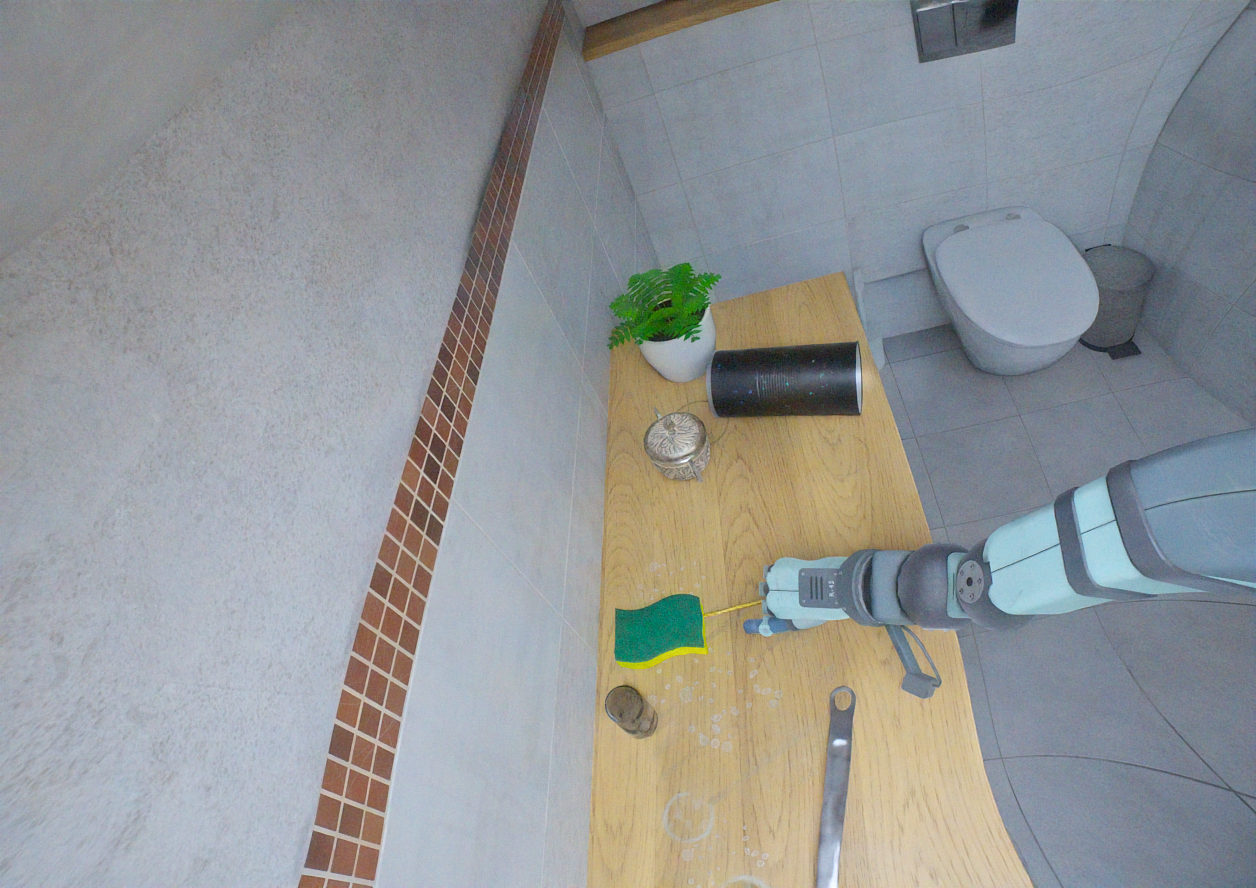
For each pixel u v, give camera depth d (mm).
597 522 937
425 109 714
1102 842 1154
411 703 468
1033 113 1552
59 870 254
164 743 285
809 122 1640
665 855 642
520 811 568
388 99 640
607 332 1217
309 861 335
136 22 262
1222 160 1449
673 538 899
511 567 662
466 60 858
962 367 1964
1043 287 1470
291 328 449
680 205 1828
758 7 1443
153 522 314
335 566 440
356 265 536
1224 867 1135
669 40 1513
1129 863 1140
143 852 273
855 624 739
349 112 569
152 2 265
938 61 1489
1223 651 1273
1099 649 1318
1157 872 1134
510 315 798
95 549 277
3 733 242
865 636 726
